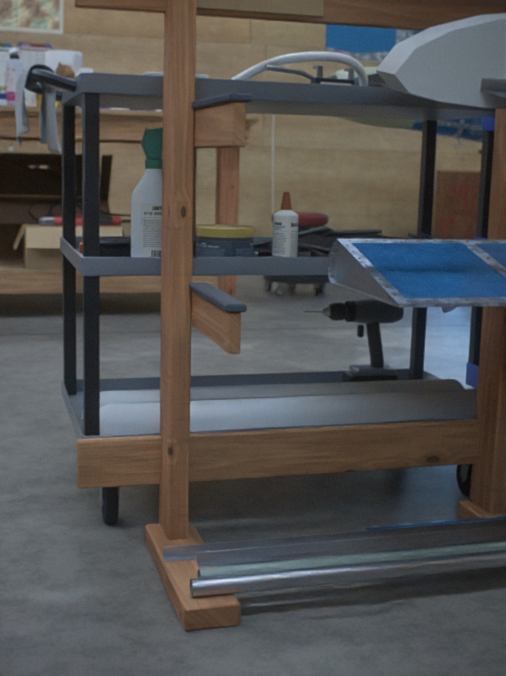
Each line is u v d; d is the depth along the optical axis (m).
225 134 1.429
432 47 1.617
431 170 2.375
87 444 1.744
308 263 1.859
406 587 1.665
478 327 2.474
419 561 1.614
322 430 1.863
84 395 1.794
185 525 1.747
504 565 1.655
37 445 2.426
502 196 1.845
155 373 3.277
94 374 1.790
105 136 4.217
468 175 6.946
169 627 1.500
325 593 1.634
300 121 7.142
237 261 1.821
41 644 1.435
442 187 7.340
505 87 1.676
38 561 1.731
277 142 7.123
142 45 6.746
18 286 4.267
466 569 1.637
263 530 1.907
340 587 1.659
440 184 7.370
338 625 1.521
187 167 1.635
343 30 4.908
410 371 2.476
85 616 1.528
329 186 7.289
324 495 2.118
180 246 1.655
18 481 2.153
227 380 2.359
